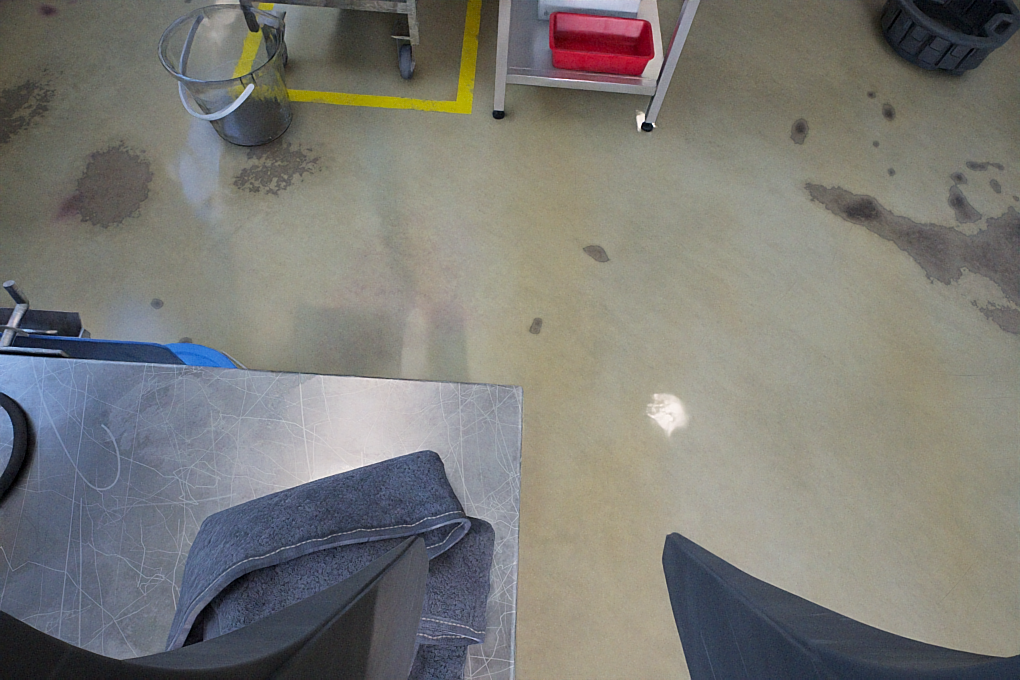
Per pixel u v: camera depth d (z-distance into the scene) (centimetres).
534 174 165.3
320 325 140.3
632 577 119.7
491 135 170.8
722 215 163.3
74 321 44.9
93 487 36.7
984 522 129.3
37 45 175.8
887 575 122.9
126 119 164.9
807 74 192.4
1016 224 169.5
